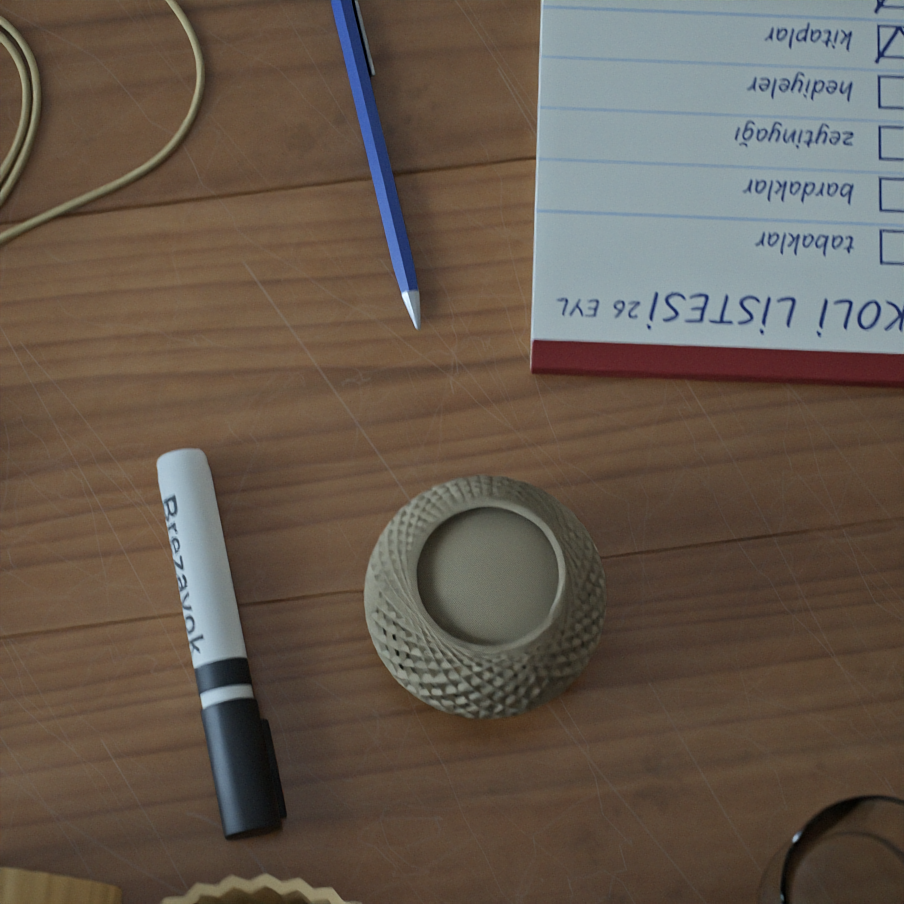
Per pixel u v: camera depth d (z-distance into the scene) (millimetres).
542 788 787
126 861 779
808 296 827
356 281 833
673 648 800
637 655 799
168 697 793
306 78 854
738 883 780
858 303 826
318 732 791
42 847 780
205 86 852
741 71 849
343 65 855
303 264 835
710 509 813
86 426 818
